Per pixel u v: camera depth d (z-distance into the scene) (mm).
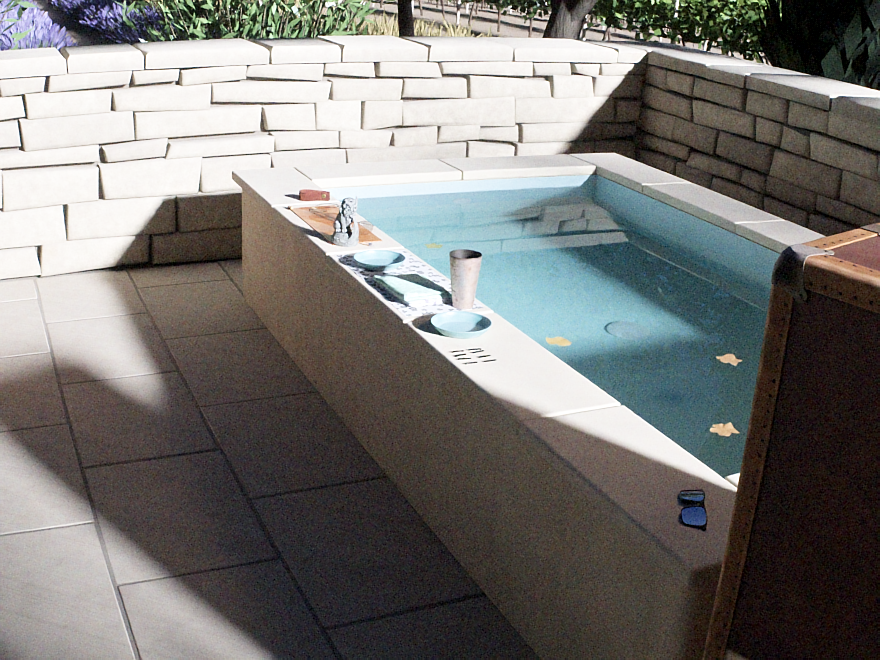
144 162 4453
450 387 2506
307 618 2335
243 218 4147
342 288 3137
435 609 2399
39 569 2425
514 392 2275
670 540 1737
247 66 4509
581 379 2357
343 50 4625
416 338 2583
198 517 2709
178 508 2744
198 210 4623
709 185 4995
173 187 4537
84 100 4239
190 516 2711
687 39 14491
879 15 7155
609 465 1981
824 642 1270
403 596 2439
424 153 4980
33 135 4198
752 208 3984
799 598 1289
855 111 4043
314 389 3501
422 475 2728
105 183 4407
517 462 2235
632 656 1893
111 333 3869
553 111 5190
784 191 4517
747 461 1311
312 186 3923
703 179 5020
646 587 1831
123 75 4269
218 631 2265
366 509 2801
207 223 4661
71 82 4188
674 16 14778
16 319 3954
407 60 4770
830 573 1247
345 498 2849
